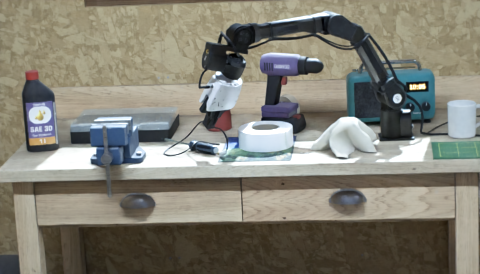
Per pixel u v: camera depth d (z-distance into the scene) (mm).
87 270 4747
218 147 4147
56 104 4589
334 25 3969
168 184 4018
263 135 4048
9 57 4589
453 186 3933
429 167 3896
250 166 3948
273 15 4464
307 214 3998
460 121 4079
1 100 4628
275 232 4644
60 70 4582
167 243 4693
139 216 4051
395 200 3961
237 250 4674
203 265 4699
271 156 4015
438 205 3952
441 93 4449
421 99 4266
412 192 3950
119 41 4537
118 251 4718
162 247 4698
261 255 4669
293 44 4481
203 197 4017
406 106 4255
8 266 4542
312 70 4194
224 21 4486
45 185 4057
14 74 4601
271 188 3989
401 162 3901
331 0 4434
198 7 4483
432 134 4146
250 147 4072
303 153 4033
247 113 4531
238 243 4667
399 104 4089
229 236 4664
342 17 3977
